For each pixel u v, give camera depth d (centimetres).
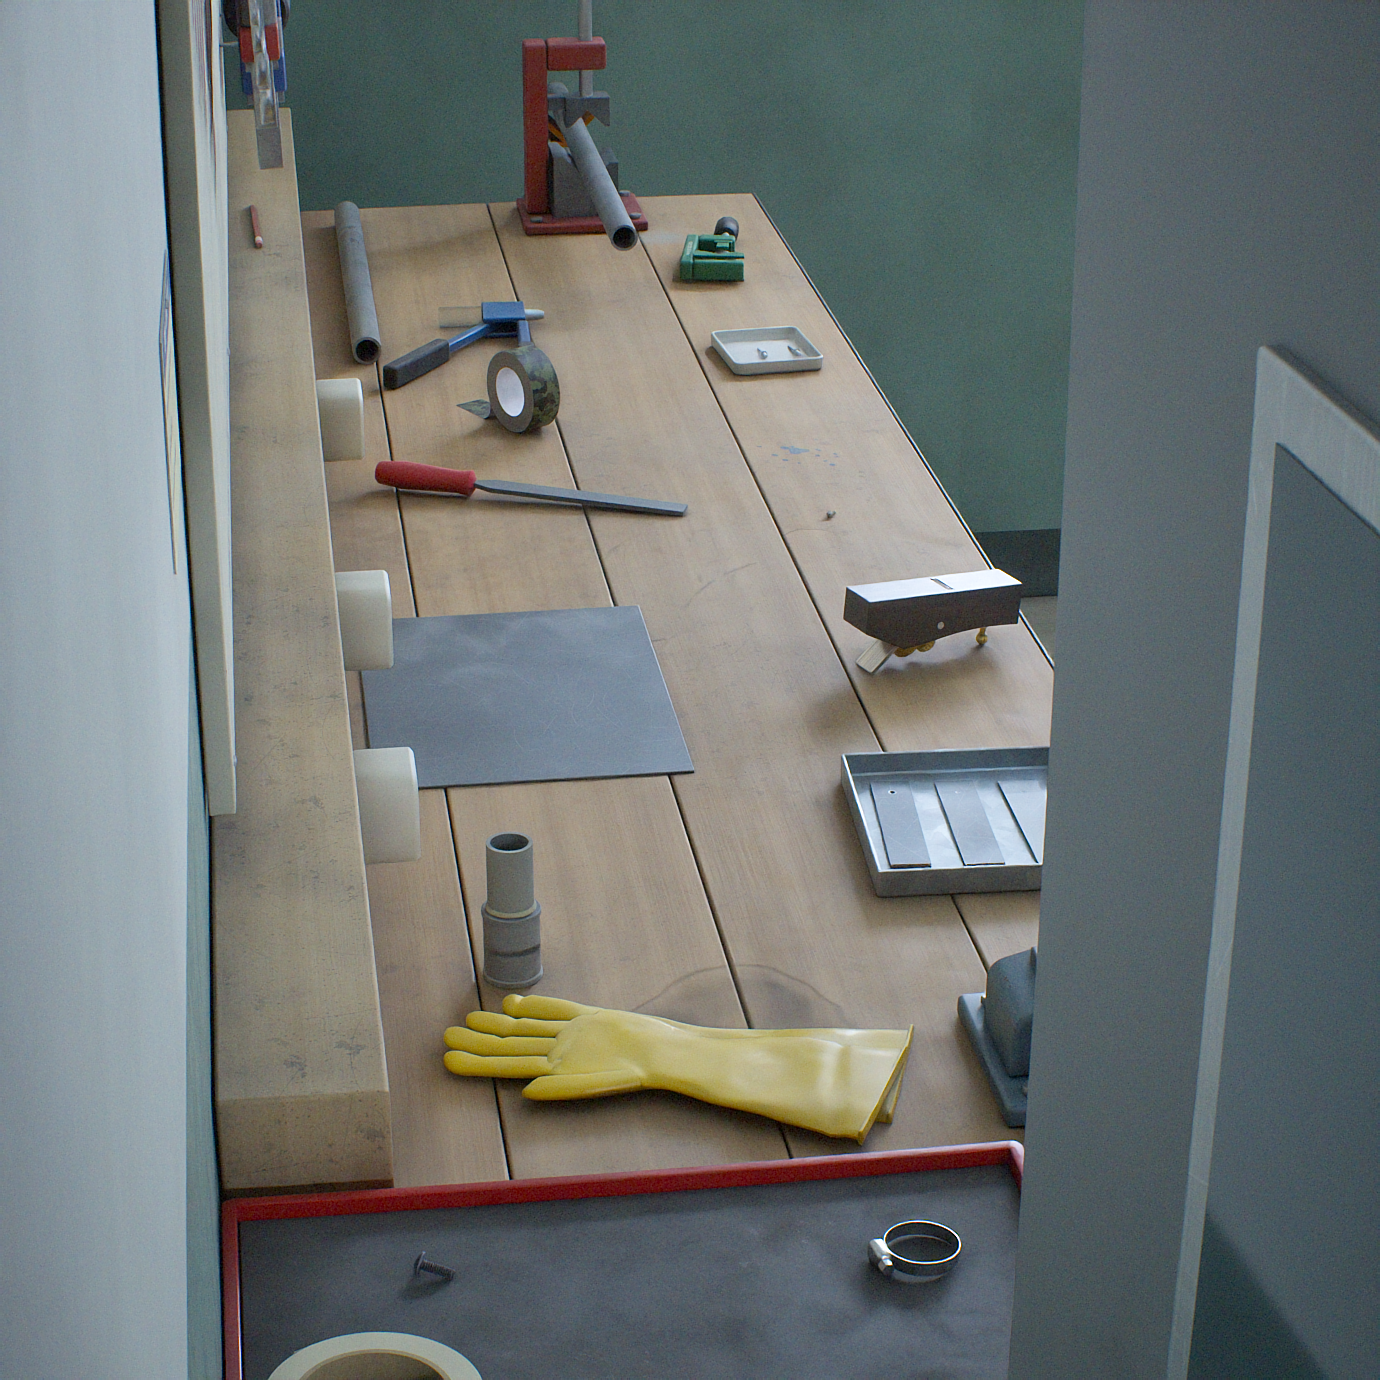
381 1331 158.8
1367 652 52.5
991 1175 172.5
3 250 64.7
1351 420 52.7
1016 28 461.4
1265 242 56.8
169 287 172.5
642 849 227.3
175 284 179.7
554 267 367.5
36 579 69.6
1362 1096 54.1
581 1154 189.2
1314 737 55.2
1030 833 228.0
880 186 469.1
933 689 253.7
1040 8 460.5
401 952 212.9
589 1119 193.0
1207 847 62.8
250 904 189.9
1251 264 57.6
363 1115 170.1
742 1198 170.5
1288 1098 57.8
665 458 305.3
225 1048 173.9
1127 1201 69.8
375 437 311.3
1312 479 54.3
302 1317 159.9
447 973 210.2
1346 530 53.0
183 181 177.2
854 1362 156.3
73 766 78.2
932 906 219.0
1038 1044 76.2
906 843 226.6
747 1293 162.1
